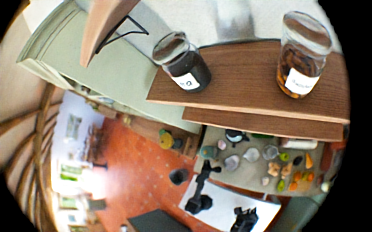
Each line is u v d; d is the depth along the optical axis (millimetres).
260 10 118
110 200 2696
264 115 331
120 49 366
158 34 330
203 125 982
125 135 3413
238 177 593
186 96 288
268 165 480
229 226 464
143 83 472
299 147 301
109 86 357
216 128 879
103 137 4362
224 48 262
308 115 81
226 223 504
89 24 79
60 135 3444
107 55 332
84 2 177
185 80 223
